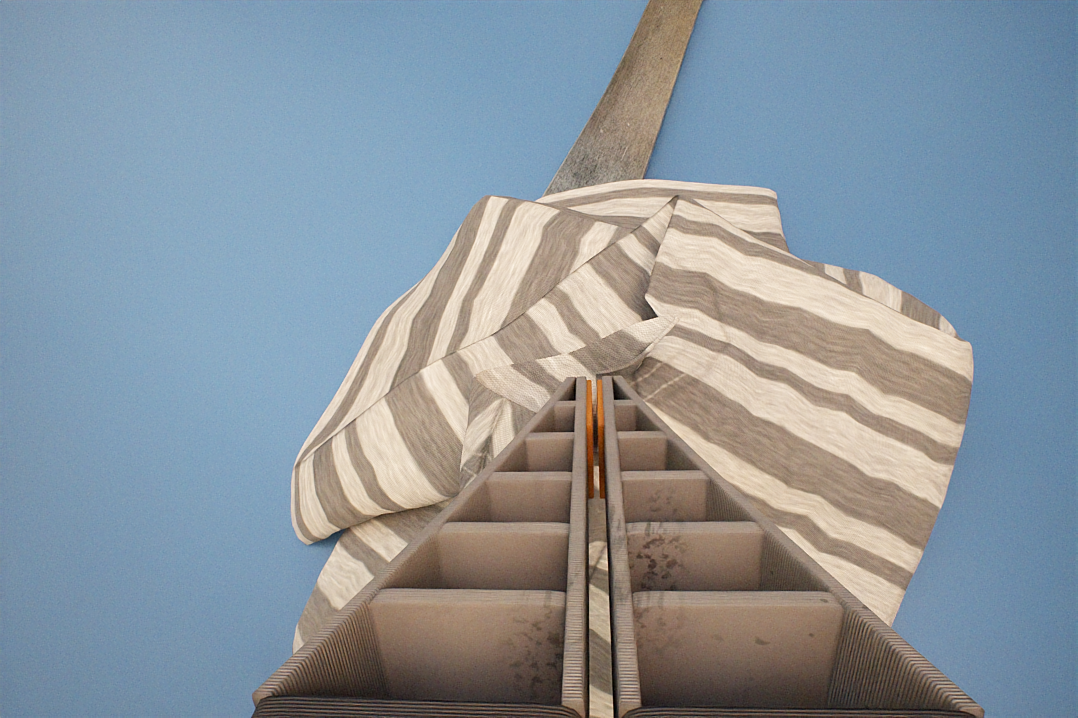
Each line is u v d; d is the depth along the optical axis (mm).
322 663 66
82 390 246
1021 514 207
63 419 242
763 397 182
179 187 283
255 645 205
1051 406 220
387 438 185
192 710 199
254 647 205
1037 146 264
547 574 85
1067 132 266
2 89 317
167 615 211
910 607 198
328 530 201
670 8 303
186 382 245
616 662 63
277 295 258
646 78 283
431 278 237
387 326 239
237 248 268
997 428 218
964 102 275
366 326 249
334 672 68
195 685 202
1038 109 272
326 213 272
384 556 189
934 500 190
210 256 267
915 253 247
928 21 296
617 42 302
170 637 208
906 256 247
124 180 287
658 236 216
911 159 265
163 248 271
